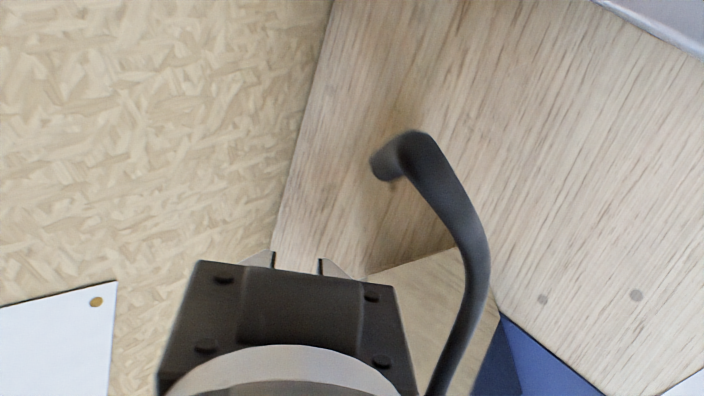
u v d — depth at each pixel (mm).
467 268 129
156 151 322
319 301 173
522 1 296
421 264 301
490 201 340
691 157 279
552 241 328
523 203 330
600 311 327
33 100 258
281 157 403
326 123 383
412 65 338
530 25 298
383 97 355
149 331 405
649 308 312
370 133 368
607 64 285
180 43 296
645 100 282
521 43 303
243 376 138
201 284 186
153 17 277
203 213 377
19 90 252
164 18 282
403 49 338
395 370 176
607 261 316
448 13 318
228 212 395
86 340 362
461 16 315
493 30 308
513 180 329
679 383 317
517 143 321
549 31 294
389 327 196
